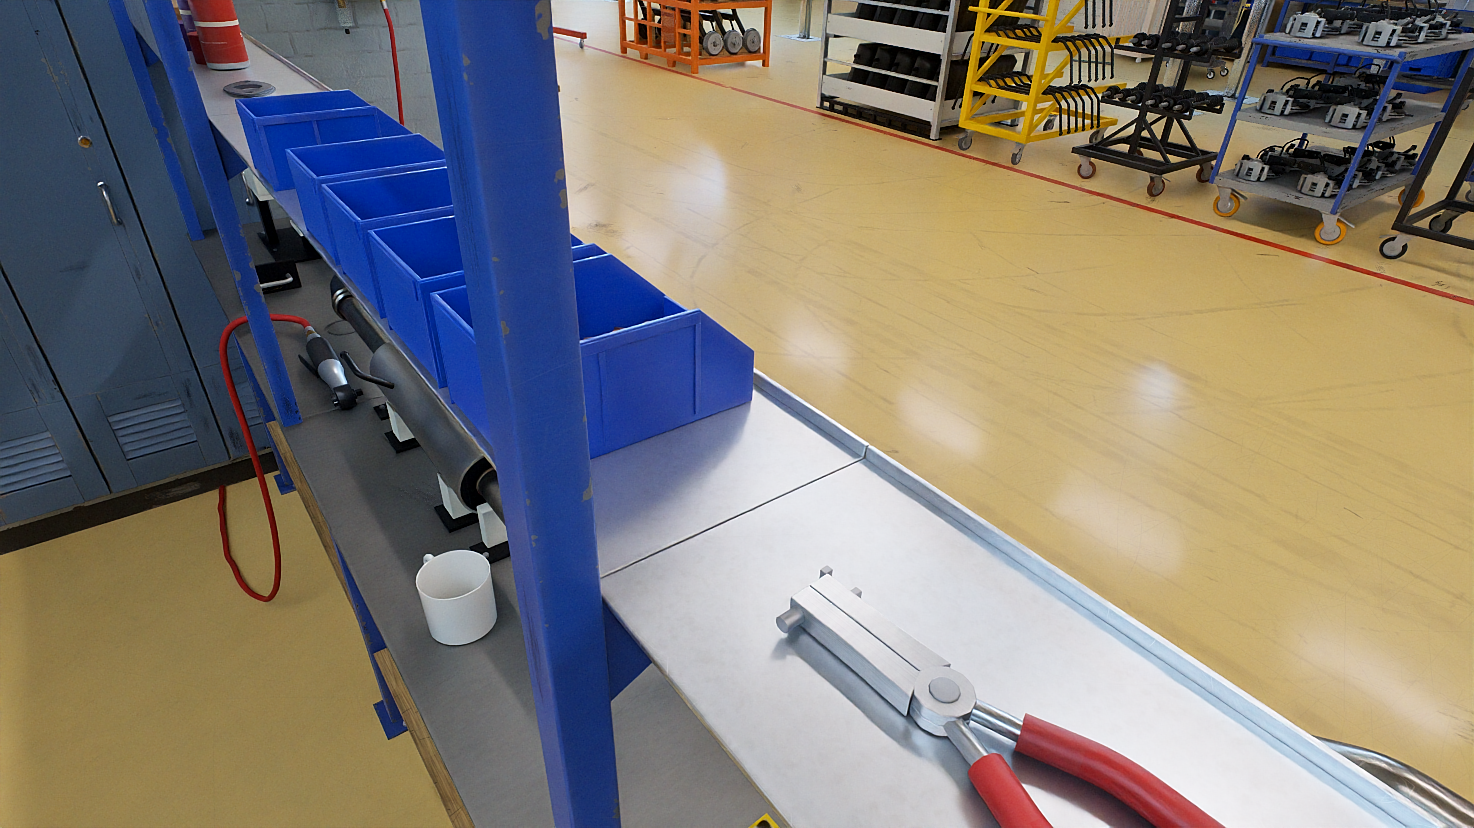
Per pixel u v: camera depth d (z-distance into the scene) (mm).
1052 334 3588
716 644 349
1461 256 4603
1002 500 2561
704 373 484
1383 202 5461
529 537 325
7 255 1921
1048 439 2867
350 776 1696
